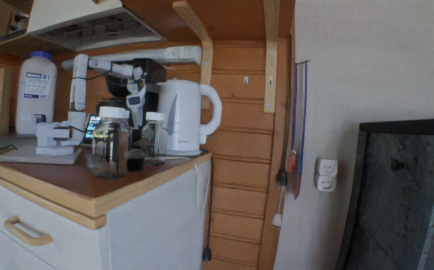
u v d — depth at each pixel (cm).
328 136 72.9
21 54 105.9
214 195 84.9
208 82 83.7
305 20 74.8
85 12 65.2
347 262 62.0
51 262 31.8
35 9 75.2
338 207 71.2
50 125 45.8
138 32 94.4
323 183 70.7
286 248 76.5
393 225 40.8
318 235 73.1
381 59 66.7
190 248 67.7
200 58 84.7
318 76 73.9
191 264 69.9
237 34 76.9
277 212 74.1
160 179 44.5
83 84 49.2
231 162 83.0
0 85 73.5
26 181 31.2
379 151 53.5
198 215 73.9
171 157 61.9
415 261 29.2
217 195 84.5
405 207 37.6
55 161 41.0
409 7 62.3
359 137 66.7
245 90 81.5
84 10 65.4
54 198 28.8
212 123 75.5
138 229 37.6
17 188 32.6
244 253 81.2
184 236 61.5
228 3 55.6
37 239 29.2
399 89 64.8
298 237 75.3
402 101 64.6
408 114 63.8
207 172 81.1
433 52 60.0
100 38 94.0
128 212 34.5
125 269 33.4
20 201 34.2
